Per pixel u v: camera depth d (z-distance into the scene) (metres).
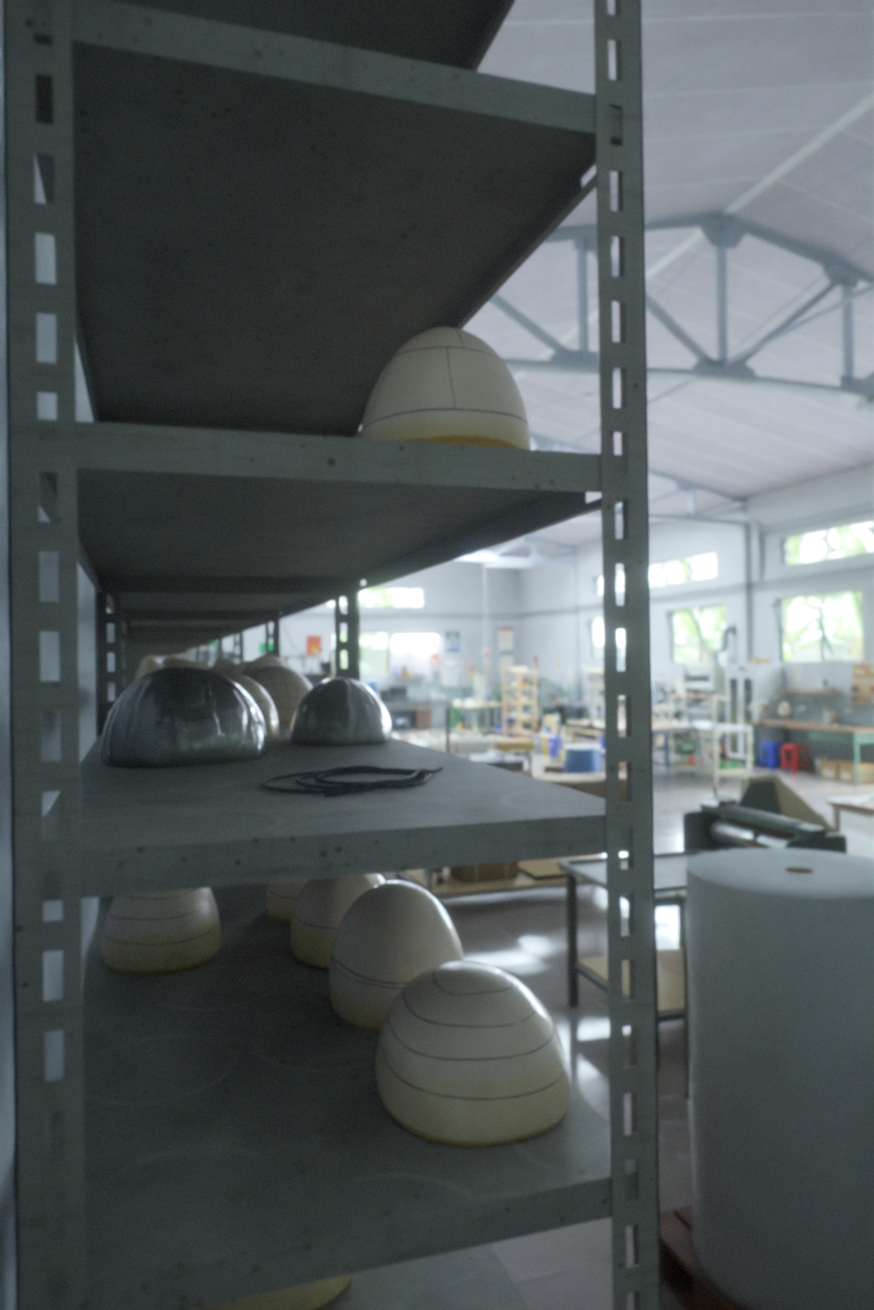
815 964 2.287
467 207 0.858
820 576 14.497
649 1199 0.692
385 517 0.971
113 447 0.585
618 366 0.691
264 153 0.762
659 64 5.477
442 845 0.648
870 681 13.573
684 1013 3.812
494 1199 0.659
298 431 1.644
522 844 0.667
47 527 0.570
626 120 0.696
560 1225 0.672
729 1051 2.416
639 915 0.692
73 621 0.574
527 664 25.827
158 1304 0.587
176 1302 0.591
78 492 0.809
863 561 13.699
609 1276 2.712
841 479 14.113
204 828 0.650
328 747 1.262
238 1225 0.632
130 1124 0.773
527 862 7.230
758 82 5.989
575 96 0.686
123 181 0.803
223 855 0.603
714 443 13.993
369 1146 0.733
